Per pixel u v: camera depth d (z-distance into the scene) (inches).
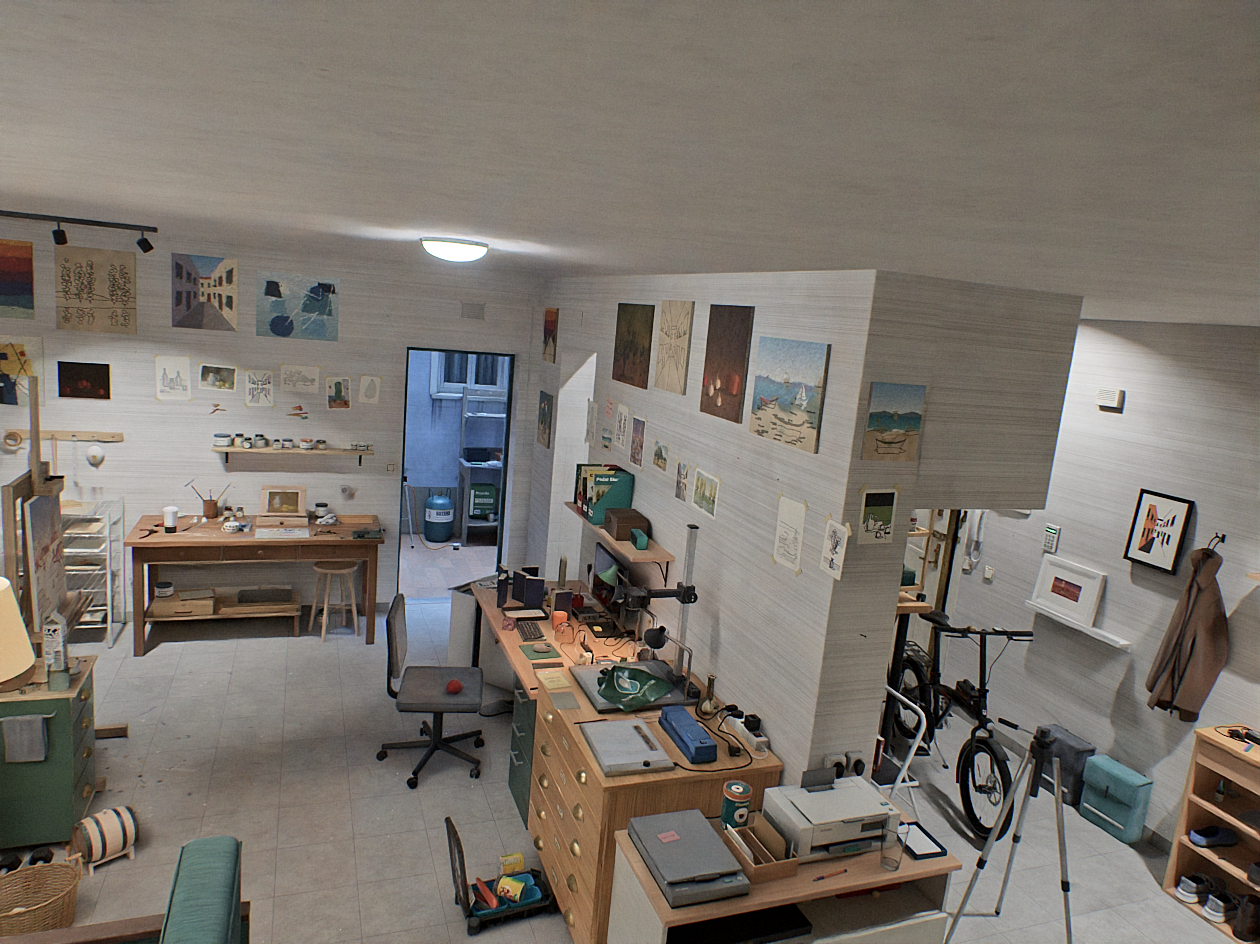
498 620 189.60
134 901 135.71
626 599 146.04
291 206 99.83
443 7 26.12
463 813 167.09
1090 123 32.24
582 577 224.49
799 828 108.89
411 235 130.25
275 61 34.46
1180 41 23.26
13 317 217.71
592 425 219.12
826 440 120.88
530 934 136.67
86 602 174.89
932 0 22.06
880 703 126.39
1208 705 168.38
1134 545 182.56
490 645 223.14
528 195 69.25
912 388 116.07
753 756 129.62
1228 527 165.44
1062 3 21.48
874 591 121.73
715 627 152.01
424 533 349.95
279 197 90.43
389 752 186.66
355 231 133.22
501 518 283.95
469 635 226.41
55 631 146.69
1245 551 162.37
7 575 150.13
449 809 167.96
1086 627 190.05
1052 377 125.80
